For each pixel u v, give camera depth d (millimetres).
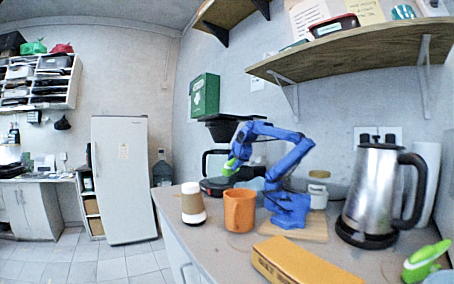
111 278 726
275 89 748
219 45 1151
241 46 936
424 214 206
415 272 95
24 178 575
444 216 144
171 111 2106
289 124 697
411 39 182
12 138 539
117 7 1163
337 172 530
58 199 1066
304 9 558
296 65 478
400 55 261
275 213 422
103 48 1347
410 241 184
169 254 608
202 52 1399
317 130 593
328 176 433
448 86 187
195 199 362
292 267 170
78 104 1254
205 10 795
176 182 2057
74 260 699
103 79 1436
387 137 360
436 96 231
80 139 1310
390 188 216
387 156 224
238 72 967
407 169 328
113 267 852
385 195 219
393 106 359
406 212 259
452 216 111
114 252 1045
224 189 571
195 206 360
